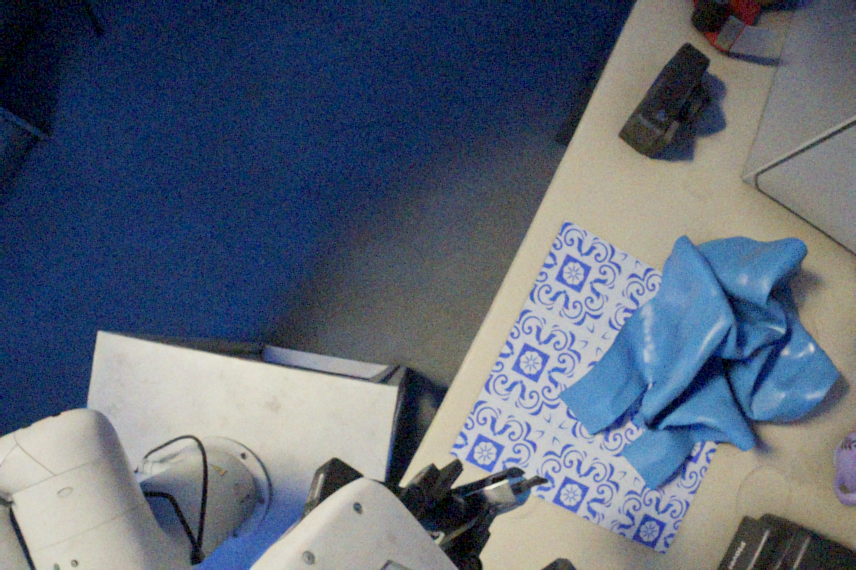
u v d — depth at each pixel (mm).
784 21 615
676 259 518
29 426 351
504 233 1497
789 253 483
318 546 196
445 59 1543
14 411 1428
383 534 219
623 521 552
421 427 1446
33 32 1542
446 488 283
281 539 224
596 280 576
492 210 1503
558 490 555
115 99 1521
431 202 1502
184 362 646
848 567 443
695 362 470
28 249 1474
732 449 563
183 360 646
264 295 1472
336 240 1489
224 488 536
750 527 527
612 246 580
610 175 590
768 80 606
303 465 637
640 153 588
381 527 221
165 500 440
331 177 1505
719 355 493
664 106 535
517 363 567
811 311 579
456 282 1483
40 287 1464
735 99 602
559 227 583
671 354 531
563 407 563
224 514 511
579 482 556
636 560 551
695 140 596
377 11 1556
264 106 1523
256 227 1489
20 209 1485
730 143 597
